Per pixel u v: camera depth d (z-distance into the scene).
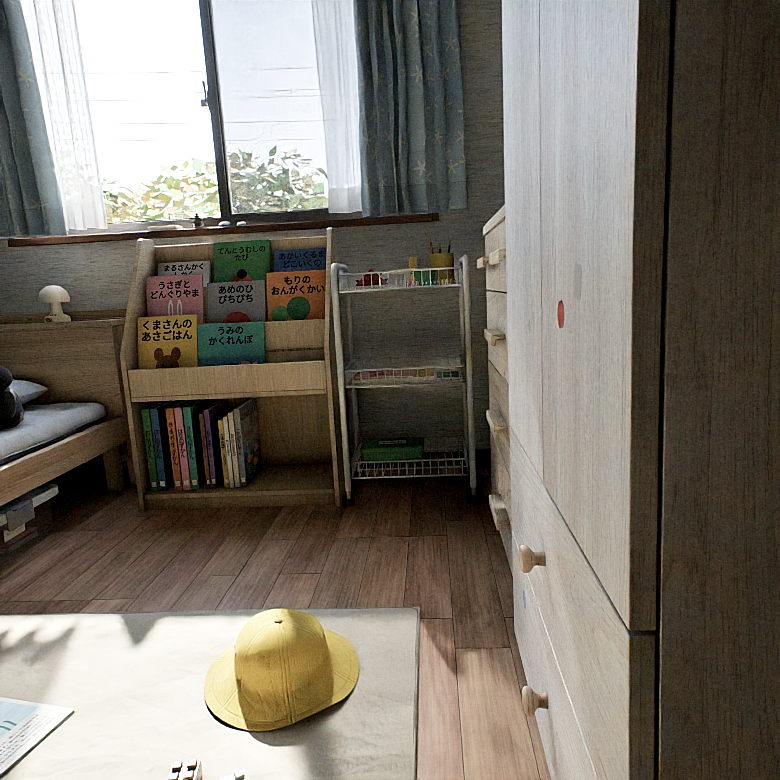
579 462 0.534
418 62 1.952
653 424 0.391
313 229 2.197
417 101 1.980
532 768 0.868
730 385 0.382
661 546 0.404
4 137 2.098
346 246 2.199
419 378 1.878
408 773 0.863
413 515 1.829
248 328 1.946
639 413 0.390
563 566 0.625
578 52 0.484
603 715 0.494
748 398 0.383
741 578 0.403
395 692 1.033
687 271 0.372
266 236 2.213
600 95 0.429
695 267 0.372
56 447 1.827
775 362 0.378
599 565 0.483
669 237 0.370
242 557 1.606
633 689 0.424
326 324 1.874
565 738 0.660
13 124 2.079
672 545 0.403
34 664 1.179
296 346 1.960
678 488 0.396
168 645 1.212
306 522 1.823
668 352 0.382
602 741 0.502
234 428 1.979
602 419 0.455
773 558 0.400
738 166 0.360
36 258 2.288
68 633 1.280
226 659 1.123
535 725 0.949
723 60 0.351
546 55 0.606
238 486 2.009
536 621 0.824
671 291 0.375
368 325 2.243
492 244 1.425
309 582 1.448
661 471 0.397
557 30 0.555
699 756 0.427
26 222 2.134
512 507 1.032
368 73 1.986
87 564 1.622
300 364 1.869
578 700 0.585
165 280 2.043
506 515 1.342
